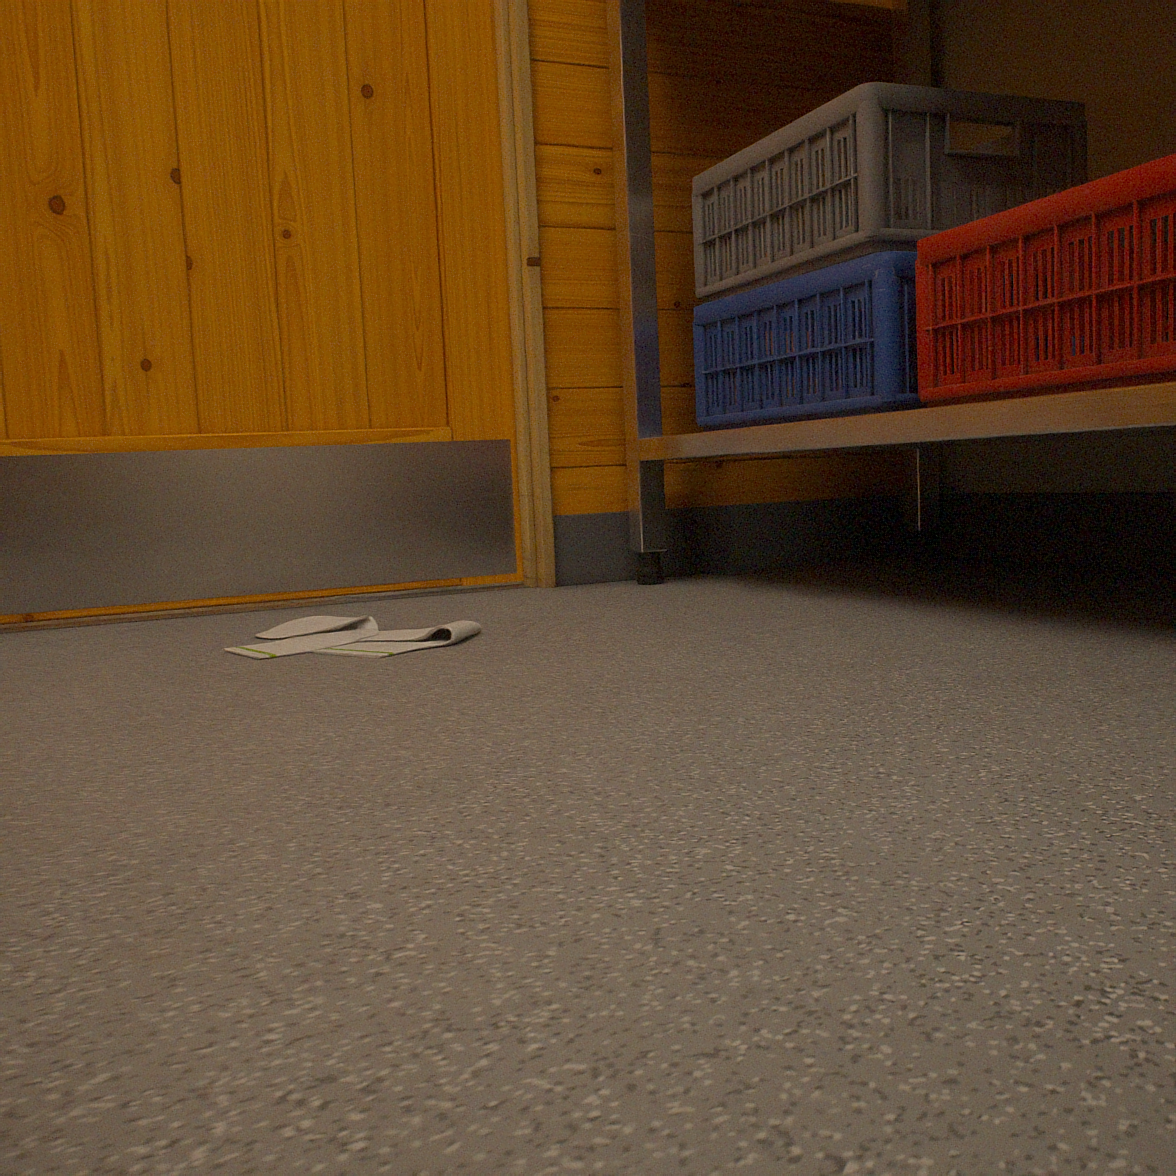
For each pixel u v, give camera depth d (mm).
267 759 668
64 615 1416
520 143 1558
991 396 1064
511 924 404
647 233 1550
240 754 683
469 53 1572
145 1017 345
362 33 1524
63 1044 331
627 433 1590
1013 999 331
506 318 1617
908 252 1196
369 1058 314
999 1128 268
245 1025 337
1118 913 389
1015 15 1588
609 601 1406
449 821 529
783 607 1267
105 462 1423
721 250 1484
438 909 421
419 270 1575
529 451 1611
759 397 1412
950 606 1210
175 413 1462
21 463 1386
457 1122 281
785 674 861
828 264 1268
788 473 1767
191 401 1469
